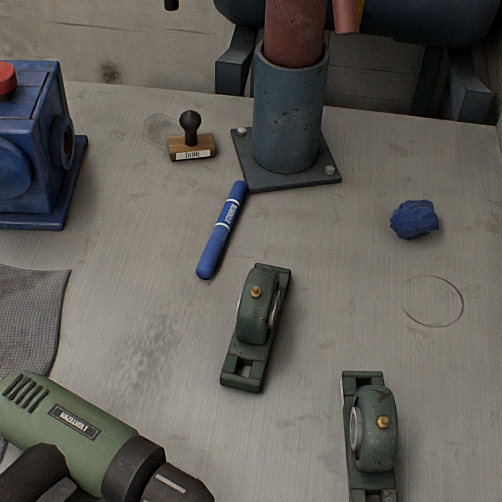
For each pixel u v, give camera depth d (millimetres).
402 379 650
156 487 522
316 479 584
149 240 751
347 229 772
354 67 1442
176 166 828
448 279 730
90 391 631
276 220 777
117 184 805
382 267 738
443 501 574
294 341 674
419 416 626
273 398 633
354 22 549
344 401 619
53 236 750
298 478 584
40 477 523
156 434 606
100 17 1425
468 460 599
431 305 708
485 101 910
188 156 828
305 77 714
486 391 644
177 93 920
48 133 721
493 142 879
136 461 526
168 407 623
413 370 657
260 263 717
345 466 593
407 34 963
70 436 536
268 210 786
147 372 646
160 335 673
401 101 1490
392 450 544
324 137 872
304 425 617
